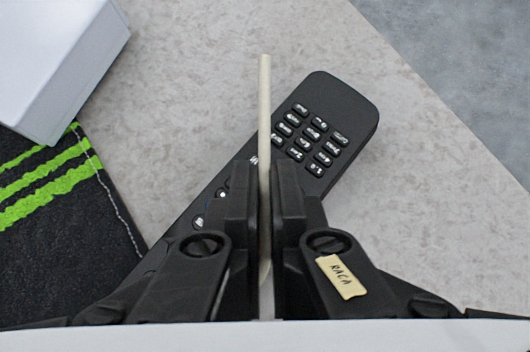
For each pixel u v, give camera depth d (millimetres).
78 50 207
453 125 220
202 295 64
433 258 203
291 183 100
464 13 1225
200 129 229
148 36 247
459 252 203
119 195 221
